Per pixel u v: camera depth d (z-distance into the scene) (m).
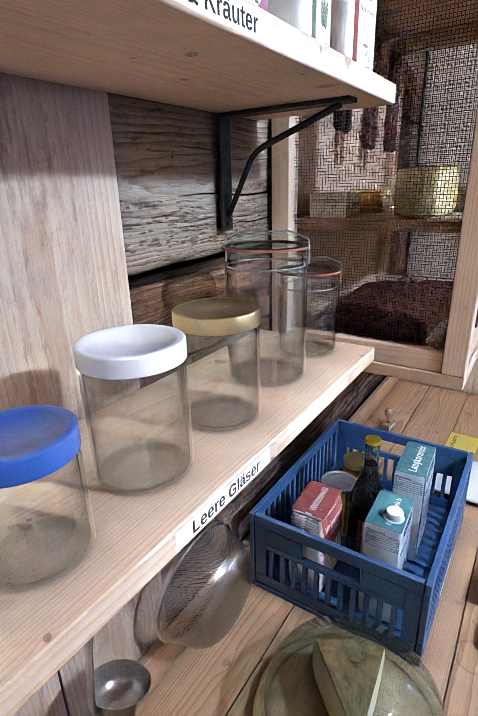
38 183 0.406
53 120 0.407
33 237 0.410
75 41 0.292
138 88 0.432
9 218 0.389
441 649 0.714
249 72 0.385
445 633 0.739
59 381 0.460
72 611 0.264
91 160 0.447
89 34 0.280
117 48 0.309
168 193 0.553
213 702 0.651
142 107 0.496
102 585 0.281
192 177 0.585
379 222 0.688
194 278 0.627
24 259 0.407
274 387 0.550
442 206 0.724
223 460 0.406
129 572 0.291
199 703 0.650
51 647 0.246
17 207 0.393
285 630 0.753
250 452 0.417
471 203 0.586
